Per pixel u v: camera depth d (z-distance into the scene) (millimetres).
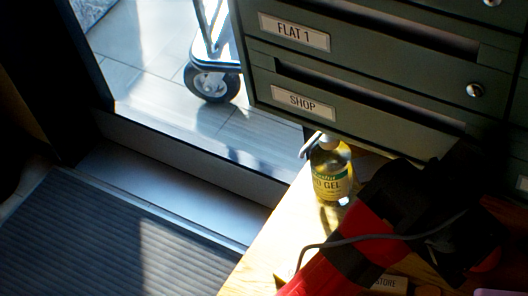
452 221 672
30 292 2049
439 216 665
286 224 1201
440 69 717
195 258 2078
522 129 727
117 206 2205
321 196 1186
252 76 899
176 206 2189
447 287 1113
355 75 791
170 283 2035
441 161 720
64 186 2264
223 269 2050
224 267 2054
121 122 2192
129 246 2117
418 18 677
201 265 2063
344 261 662
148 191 2230
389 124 831
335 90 841
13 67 1916
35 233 2167
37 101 2045
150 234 2137
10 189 2247
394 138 848
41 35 1964
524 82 674
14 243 2150
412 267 1138
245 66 877
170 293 2017
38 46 1969
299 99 880
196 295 2008
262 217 2145
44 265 2098
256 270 1153
